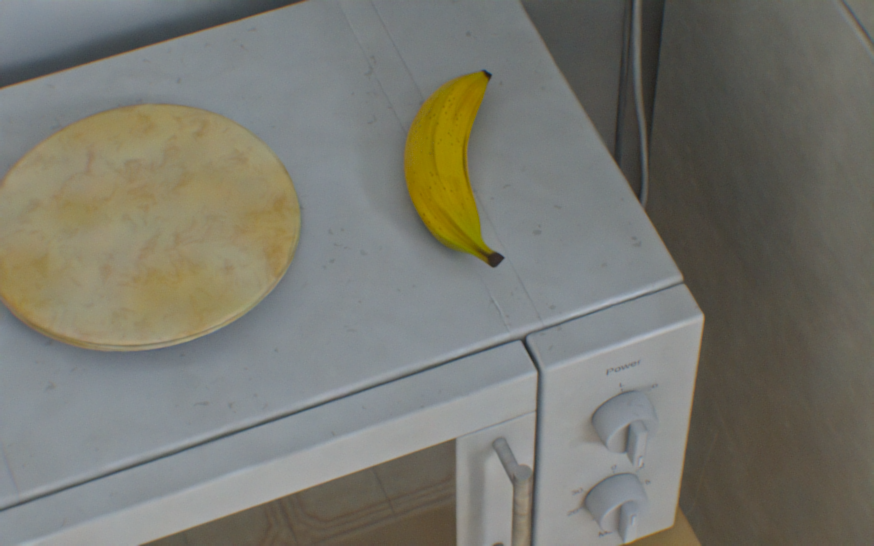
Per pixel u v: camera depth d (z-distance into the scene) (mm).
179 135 1425
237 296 1340
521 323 1361
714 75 1631
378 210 1418
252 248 1364
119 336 1323
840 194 1479
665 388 1414
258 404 1326
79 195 1394
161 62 1500
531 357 1360
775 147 1562
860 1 1361
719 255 1739
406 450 1351
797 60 1479
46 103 1478
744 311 1724
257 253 1361
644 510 1481
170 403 1327
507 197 1424
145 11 1543
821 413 1635
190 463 1303
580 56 1764
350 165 1442
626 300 1376
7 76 1540
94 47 1551
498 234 1405
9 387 1336
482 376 1340
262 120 1467
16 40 1518
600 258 1392
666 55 1714
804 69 1473
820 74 1451
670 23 1685
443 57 1500
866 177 1432
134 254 1363
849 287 1513
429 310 1368
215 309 1334
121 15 1538
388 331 1359
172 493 1291
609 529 1483
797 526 1760
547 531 1499
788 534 1786
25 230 1377
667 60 1715
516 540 1402
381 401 1329
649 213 1870
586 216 1413
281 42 1511
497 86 1483
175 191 1394
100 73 1494
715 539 1974
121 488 1293
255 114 1470
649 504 1525
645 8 1750
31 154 1417
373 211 1418
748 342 1737
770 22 1503
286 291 1379
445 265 1390
